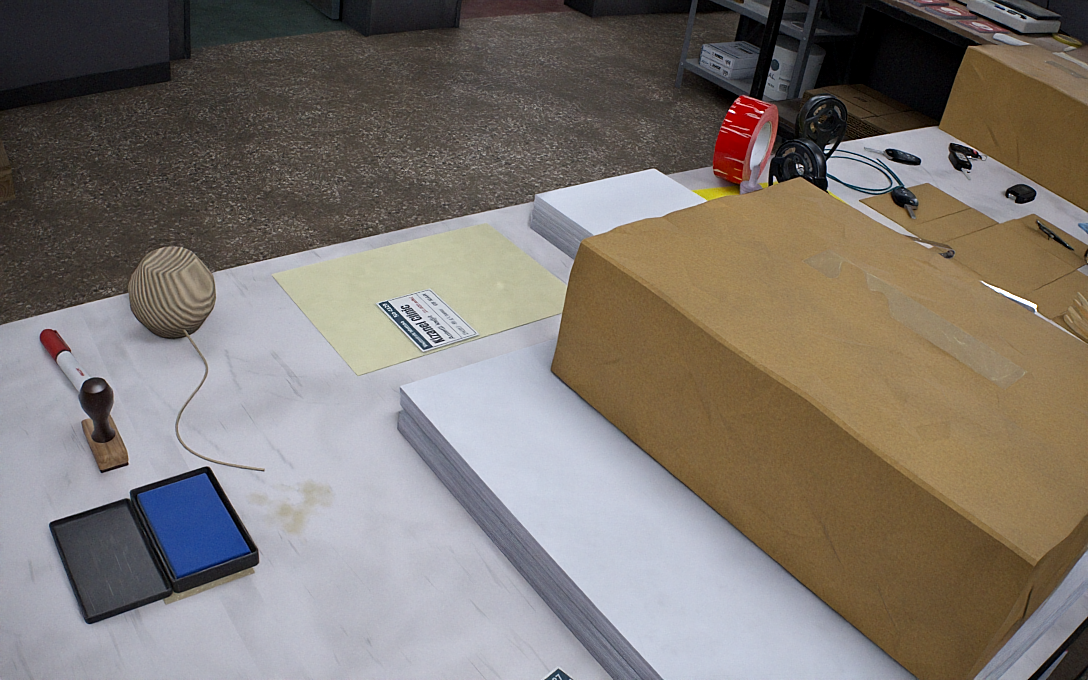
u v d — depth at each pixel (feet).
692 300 2.465
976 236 4.626
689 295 2.483
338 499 2.603
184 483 2.500
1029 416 2.216
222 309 3.264
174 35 13.151
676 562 2.350
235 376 2.976
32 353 2.919
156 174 10.324
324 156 11.168
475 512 2.583
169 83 12.596
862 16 13.148
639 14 18.306
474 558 2.495
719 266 2.639
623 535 2.406
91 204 9.610
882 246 2.899
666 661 2.092
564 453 2.637
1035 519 1.915
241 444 2.726
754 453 2.347
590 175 11.637
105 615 2.133
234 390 2.919
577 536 2.383
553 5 18.006
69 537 2.319
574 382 2.854
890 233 2.996
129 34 11.953
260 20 15.283
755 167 4.061
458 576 2.436
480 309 3.467
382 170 11.035
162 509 2.410
